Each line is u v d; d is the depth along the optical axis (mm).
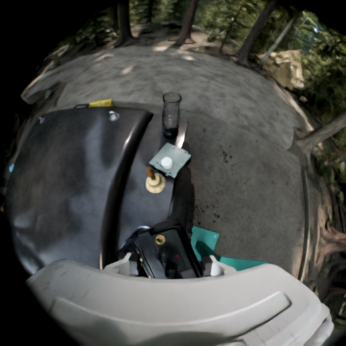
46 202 174
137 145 453
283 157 2354
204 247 1099
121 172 360
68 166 259
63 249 173
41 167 179
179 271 98
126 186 392
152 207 406
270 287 56
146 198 406
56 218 192
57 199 210
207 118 1948
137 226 371
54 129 242
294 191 2206
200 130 1830
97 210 279
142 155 439
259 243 1645
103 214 286
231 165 1828
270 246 1692
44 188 178
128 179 400
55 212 194
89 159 306
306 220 2099
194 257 112
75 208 243
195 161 1664
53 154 223
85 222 248
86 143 312
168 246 103
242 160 1923
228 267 96
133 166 417
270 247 1688
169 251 96
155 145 466
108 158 338
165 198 428
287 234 1869
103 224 278
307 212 2125
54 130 241
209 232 1463
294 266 1761
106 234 280
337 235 1920
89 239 238
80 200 259
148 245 99
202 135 1815
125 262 76
